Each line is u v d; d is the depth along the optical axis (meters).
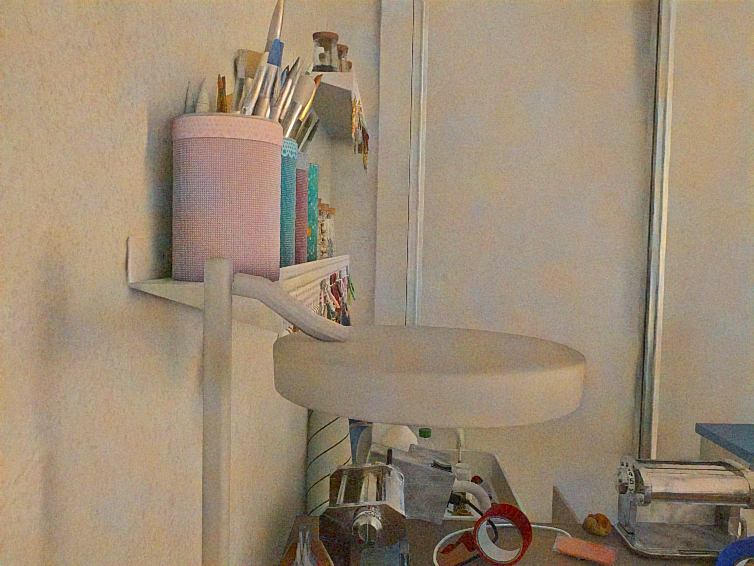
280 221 0.560
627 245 1.940
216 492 0.319
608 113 1.921
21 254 0.319
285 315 0.319
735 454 1.590
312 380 0.283
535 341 0.353
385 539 0.938
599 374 1.961
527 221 1.942
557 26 1.911
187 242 0.472
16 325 0.316
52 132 0.345
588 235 1.941
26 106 0.320
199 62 0.601
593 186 1.933
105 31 0.405
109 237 0.418
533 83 1.920
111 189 0.419
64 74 0.356
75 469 0.380
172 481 0.553
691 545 1.107
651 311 1.914
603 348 1.957
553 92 1.921
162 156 0.511
